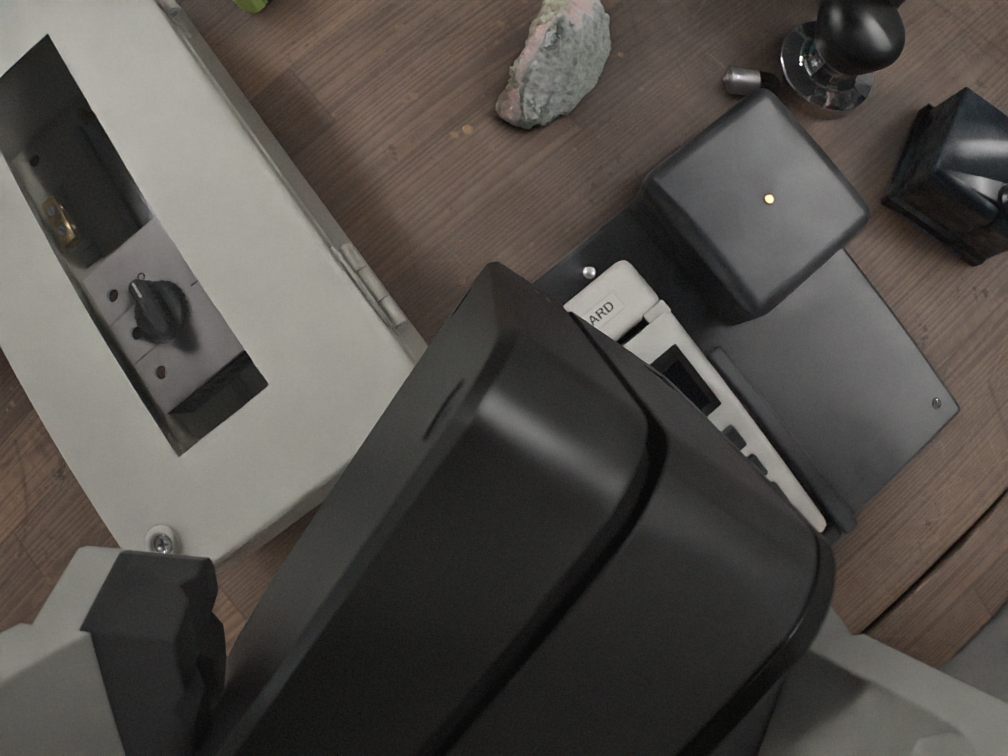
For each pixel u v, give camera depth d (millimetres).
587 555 53
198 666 79
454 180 445
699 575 51
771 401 429
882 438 426
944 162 373
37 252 327
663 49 441
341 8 448
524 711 53
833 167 364
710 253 367
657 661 52
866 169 436
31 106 424
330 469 321
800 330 428
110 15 326
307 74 448
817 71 410
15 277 327
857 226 365
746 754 78
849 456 427
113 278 389
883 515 436
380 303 335
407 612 51
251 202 323
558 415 50
